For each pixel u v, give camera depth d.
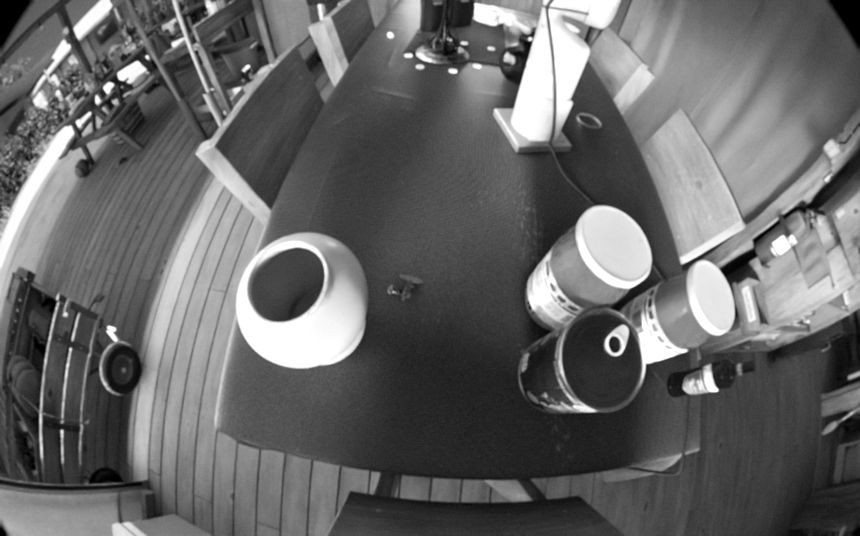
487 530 0.303
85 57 0.889
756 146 0.667
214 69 1.106
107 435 0.811
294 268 0.334
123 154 1.611
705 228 0.470
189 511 0.767
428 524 0.315
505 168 0.486
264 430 0.308
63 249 1.210
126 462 0.784
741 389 1.064
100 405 0.865
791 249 0.592
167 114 1.797
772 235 0.625
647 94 1.414
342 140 0.499
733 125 0.775
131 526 0.454
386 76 0.598
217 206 1.360
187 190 1.408
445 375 0.351
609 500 0.894
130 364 0.919
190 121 1.330
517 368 0.357
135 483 0.676
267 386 0.331
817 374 1.052
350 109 0.538
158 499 0.752
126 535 0.388
